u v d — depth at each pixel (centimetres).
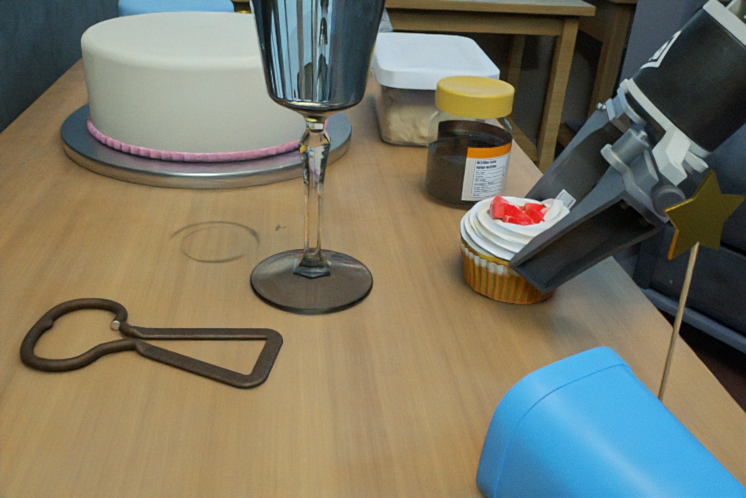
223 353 35.0
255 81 52.5
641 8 173.3
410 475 28.5
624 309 40.8
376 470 28.7
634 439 22.8
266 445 29.6
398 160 60.0
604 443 22.6
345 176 56.2
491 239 39.3
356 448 29.7
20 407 30.7
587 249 36.2
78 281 40.1
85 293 39.0
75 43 83.0
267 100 53.7
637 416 23.6
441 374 34.5
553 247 37.2
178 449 29.1
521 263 38.2
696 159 34.4
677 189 29.4
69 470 27.8
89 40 54.3
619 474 21.9
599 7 232.5
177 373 33.4
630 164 33.6
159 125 52.7
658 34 174.9
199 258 43.2
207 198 51.0
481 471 26.0
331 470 28.5
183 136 53.0
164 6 76.8
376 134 65.7
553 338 37.8
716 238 26.5
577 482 22.4
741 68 32.3
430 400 32.7
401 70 58.9
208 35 57.6
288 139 56.6
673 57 34.1
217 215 48.7
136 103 52.4
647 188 31.2
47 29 73.2
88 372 33.1
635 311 40.7
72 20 81.8
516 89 275.4
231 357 34.7
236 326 37.1
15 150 57.1
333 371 34.2
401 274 42.9
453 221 50.0
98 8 93.3
